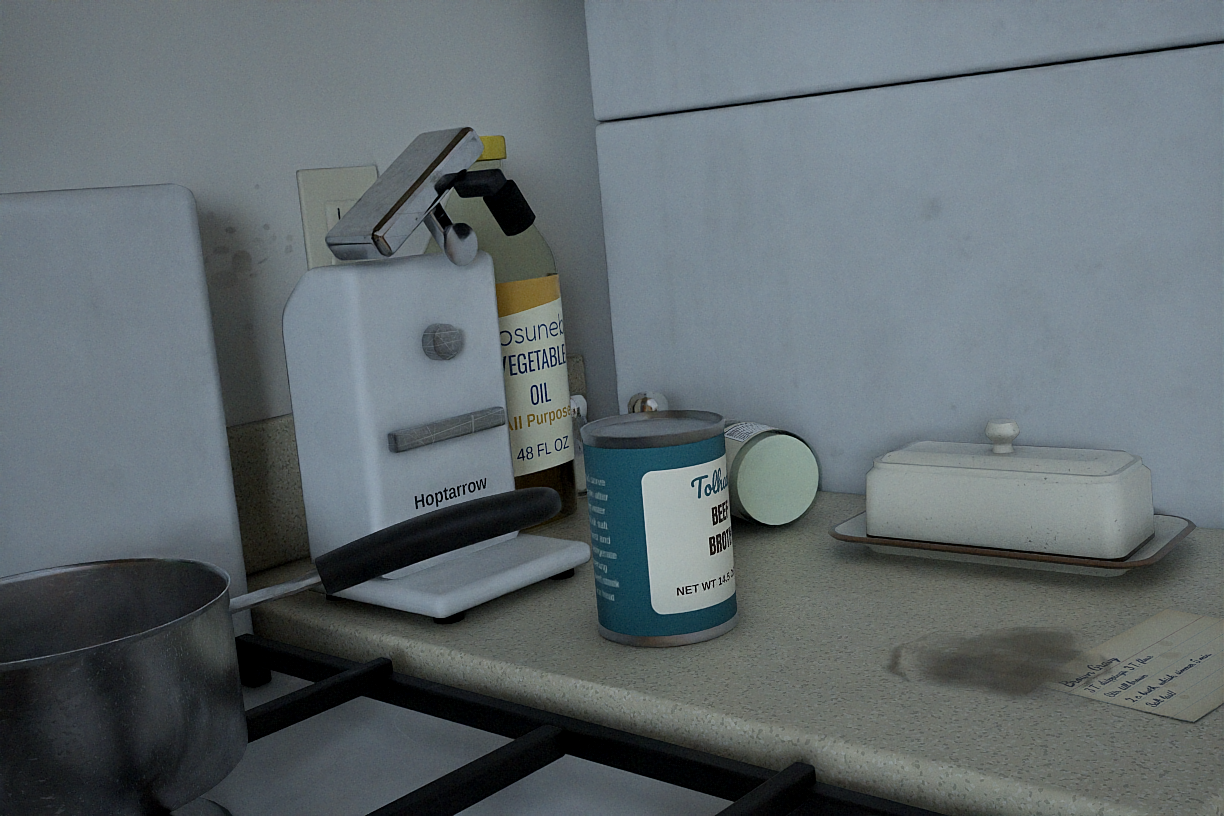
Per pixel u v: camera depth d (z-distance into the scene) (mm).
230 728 573
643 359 1118
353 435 786
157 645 532
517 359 938
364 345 775
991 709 587
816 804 531
